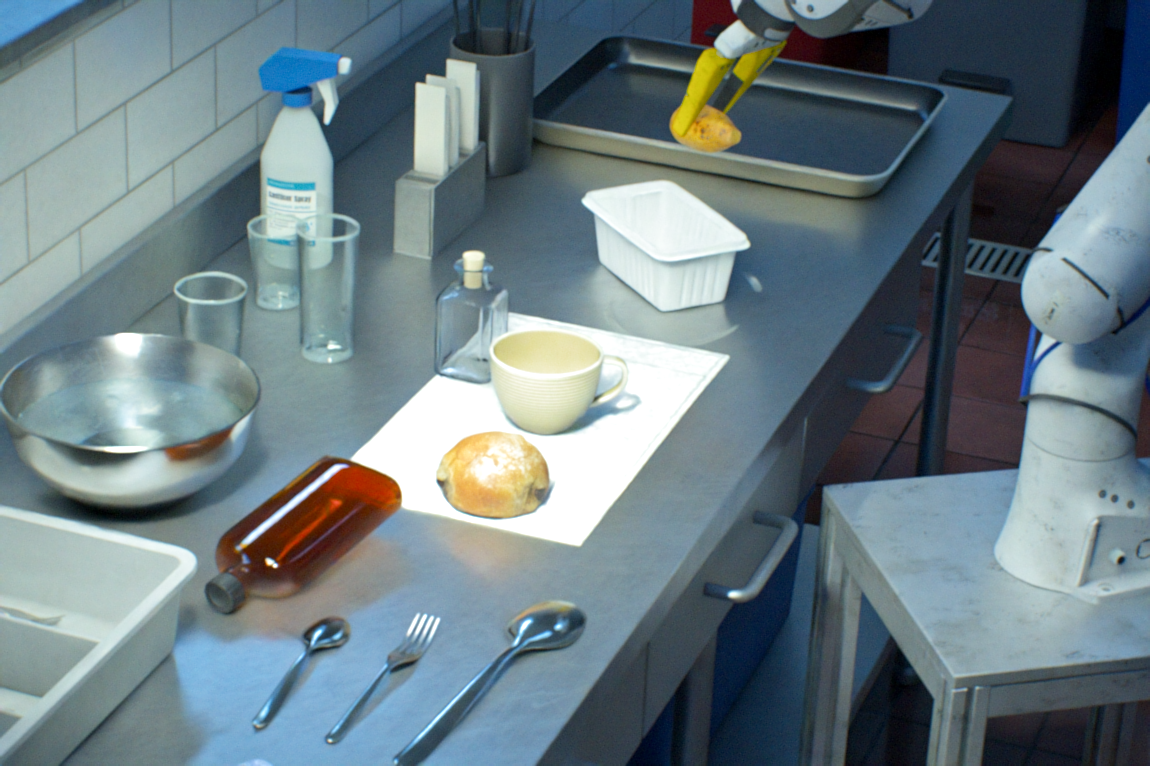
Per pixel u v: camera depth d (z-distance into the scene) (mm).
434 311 3072
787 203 3382
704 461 2787
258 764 2249
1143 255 2709
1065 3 5863
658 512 2691
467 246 3231
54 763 2258
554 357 2861
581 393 2779
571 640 2472
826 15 2827
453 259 3197
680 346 3014
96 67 2876
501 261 3198
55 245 2867
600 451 2793
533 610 2493
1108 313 2704
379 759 2302
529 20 3387
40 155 2804
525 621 2475
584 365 2846
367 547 2610
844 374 3200
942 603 2863
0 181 2740
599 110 3627
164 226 3046
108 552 2438
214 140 3163
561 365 2861
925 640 2809
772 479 2974
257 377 2684
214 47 3118
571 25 3922
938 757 2795
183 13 3033
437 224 3188
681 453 2800
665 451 2803
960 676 2742
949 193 3454
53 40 2784
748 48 3016
